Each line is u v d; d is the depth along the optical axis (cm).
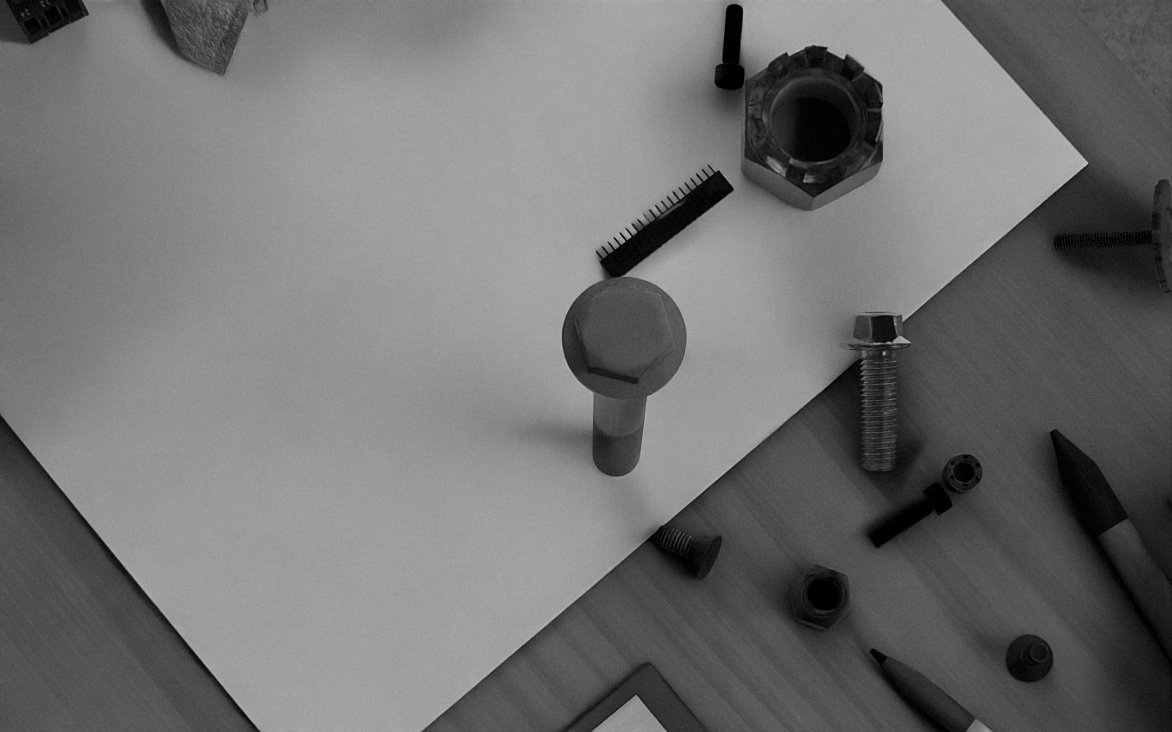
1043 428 88.6
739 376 88.4
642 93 89.8
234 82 89.6
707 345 88.5
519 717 86.7
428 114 89.5
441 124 89.5
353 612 86.8
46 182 88.9
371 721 86.3
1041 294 89.3
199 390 87.9
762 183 88.9
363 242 88.8
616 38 90.1
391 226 88.9
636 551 87.7
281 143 89.3
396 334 88.3
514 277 88.7
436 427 87.9
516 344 88.4
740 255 89.0
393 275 88.6
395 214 89.0
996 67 90.2
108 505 87.2
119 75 89.5
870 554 87.8
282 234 88.8
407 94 89.6
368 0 90.1
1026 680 87.2
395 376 88.1
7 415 87.6
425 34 90.0
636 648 87.2
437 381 88.1
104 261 88.5
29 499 87.5
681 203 89.0
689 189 89.1
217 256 88.6
